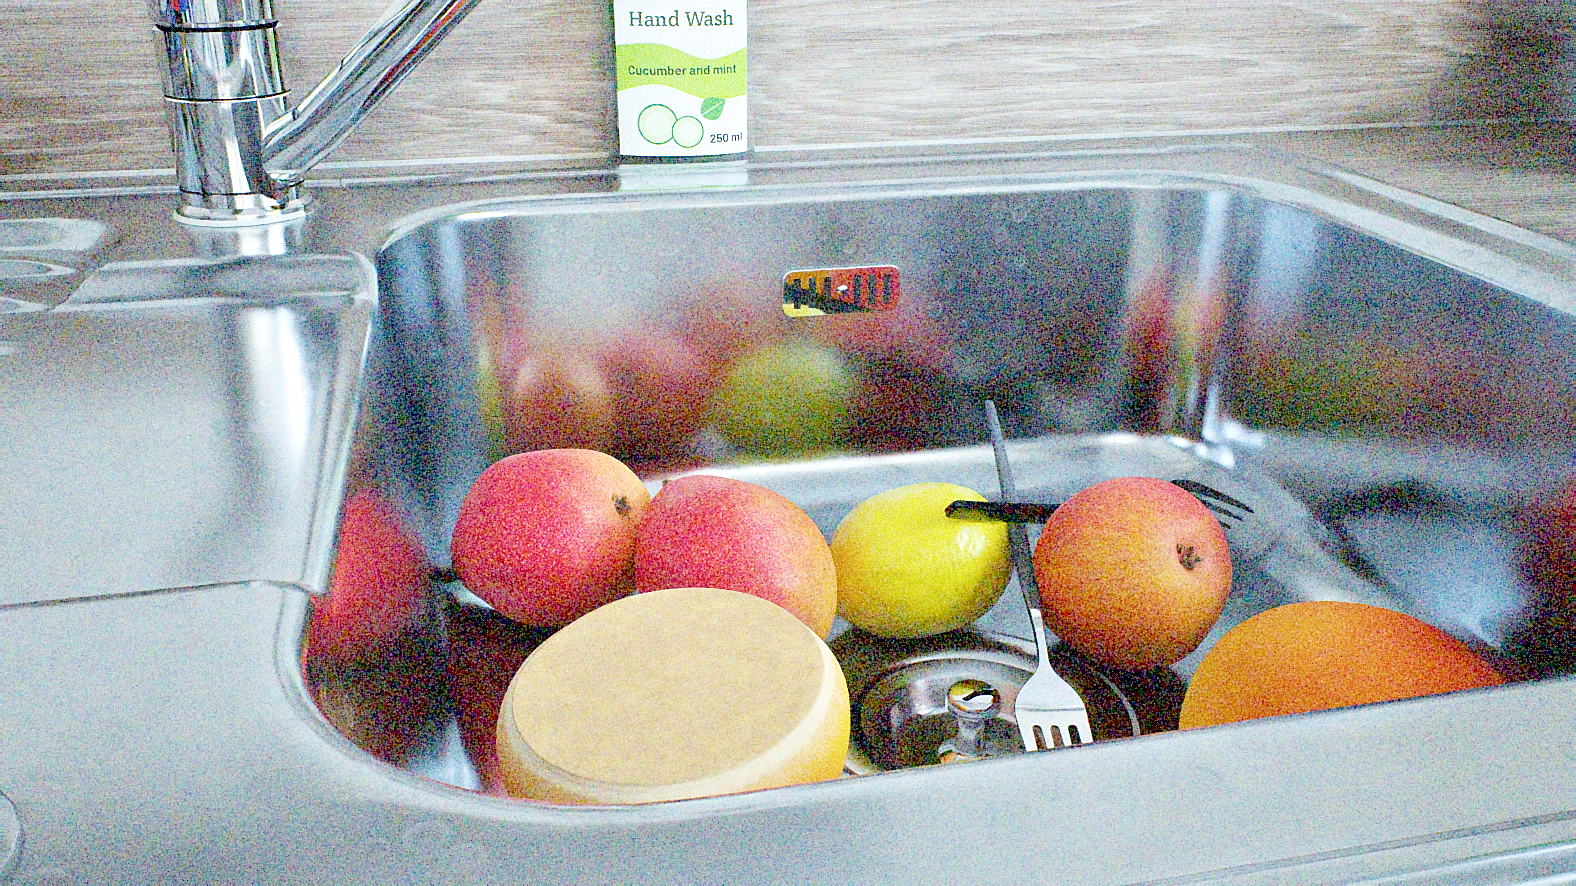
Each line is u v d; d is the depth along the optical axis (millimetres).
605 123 640
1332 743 206
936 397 627
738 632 401
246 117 497
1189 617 457
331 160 618
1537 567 449
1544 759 203
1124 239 623
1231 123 715
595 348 583
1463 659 390
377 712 310
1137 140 694
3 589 269
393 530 398
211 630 235
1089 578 461
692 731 363
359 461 355
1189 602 455
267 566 280
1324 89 719
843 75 657
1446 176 613
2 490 312
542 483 489
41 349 405
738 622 405
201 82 488
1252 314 604
